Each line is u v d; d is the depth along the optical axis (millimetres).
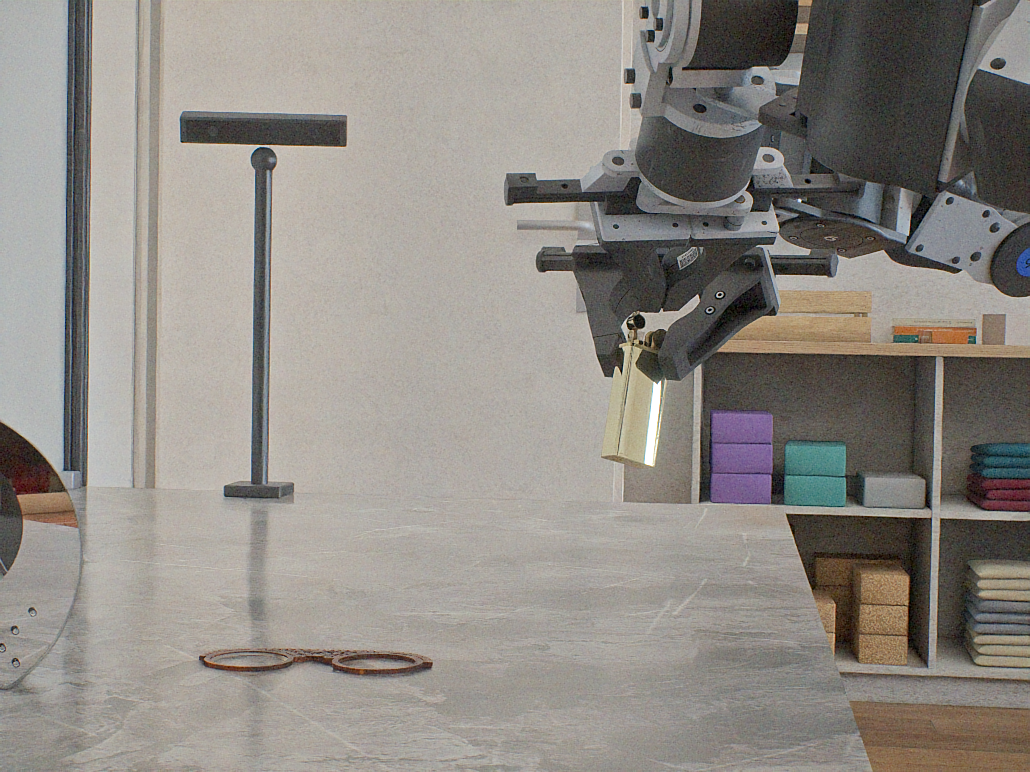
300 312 3253
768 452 4350
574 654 936
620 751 720
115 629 987
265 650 917
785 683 868
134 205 3292
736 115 764
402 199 3222
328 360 3249
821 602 4327
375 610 1070
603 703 813
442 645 955
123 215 3293
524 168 3191
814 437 4756
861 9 670
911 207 1068
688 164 781
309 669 882
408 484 3235
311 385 3254
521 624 1029
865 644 4312
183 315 3283
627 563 1311
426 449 3229
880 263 4746
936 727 4061
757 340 4409
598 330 936
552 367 3194
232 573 1220
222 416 3278
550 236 3188
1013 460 4288
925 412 4456
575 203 3180
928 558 4319
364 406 3242
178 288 3283
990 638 4312
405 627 1011
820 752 725
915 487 4302
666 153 783
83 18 1825
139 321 3307
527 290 3196
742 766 699
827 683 870
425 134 3213
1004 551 4698
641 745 731
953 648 4555
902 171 691
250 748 714
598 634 999
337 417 3249
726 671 896
